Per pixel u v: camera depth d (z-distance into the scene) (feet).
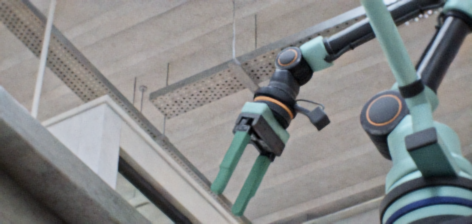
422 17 14.276
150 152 12.664
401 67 4.173
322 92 17.671
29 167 3.605
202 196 13.452
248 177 5.108
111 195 3.865
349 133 18.638
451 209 4.102
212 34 16.664
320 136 18.519
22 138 3.496
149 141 12.653
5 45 16.991
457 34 4.842
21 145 3.516
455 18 4.874
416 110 4.204
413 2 5.095
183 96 15.469
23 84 17.687
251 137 5.110
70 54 14.812
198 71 17.460
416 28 16.715
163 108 15.666
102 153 11.683
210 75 15.140
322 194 19.965
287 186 19.589
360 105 18.073
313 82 17.585
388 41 4.145
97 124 11.962
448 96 17.913
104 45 17.003
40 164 3.592
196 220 13.168
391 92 4.712
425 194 4.166
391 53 4.161
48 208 3.782
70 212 3.799
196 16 16.531
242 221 17.799
